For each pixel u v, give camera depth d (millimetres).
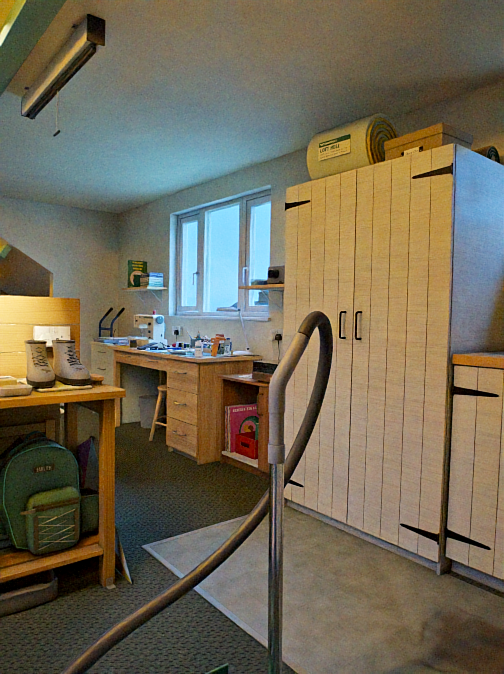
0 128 3106
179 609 1719
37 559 1765
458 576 1969
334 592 1842
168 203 4869
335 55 2174
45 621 1625
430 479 1985
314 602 1774
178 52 2175
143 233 5291
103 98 2660
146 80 2447
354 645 1536
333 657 1479
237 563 2051
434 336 1966
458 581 1925
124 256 5666
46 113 2867
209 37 2051
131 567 2002
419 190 2009
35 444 1814
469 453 1895
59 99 2675
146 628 1607
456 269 1936
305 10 1850
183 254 4848
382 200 2151
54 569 1911
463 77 2335
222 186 4159
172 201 4808
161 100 2679
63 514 1798
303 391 2545
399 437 2098
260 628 1617
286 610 1722
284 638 1567
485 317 2104
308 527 2421
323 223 2423
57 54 2163
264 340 3759
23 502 1766
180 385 3556
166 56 2211
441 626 1635
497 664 1444
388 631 1608
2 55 2118
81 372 1838
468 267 1994
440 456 1950
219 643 1540
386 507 2152
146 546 2182
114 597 1782
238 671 1416
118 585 1864
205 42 2090
